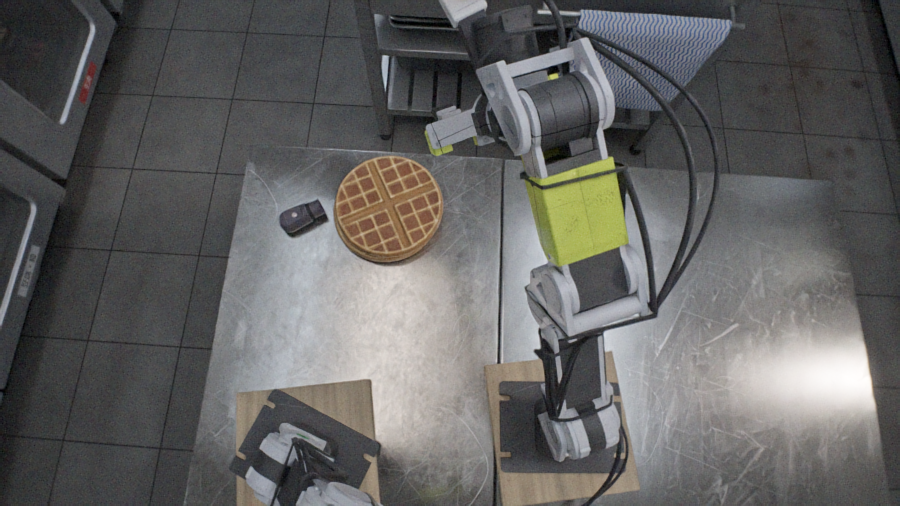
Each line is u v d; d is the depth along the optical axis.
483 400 0.774
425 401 0.773
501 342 0.802
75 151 1.780
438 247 0.847
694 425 0.767
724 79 1.904
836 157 1.811
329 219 0.860
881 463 0.752
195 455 0.745
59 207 1.715
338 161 0.892
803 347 0.804
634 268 0.436
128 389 1.538
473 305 0.818
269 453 0.582
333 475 0.498
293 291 0.822
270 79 1.877
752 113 1.861
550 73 0.469
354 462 0.724
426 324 0.808
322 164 0.890
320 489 0.452
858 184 1.779
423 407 0.770
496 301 0.821
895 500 1.467
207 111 1.833
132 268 1.653
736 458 0.753
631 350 0.800
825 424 0.769
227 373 0.781
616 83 1.309
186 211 1.716
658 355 0.798
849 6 2.023
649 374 0.789
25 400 1.523
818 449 0.757
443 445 0.754
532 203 0.445
